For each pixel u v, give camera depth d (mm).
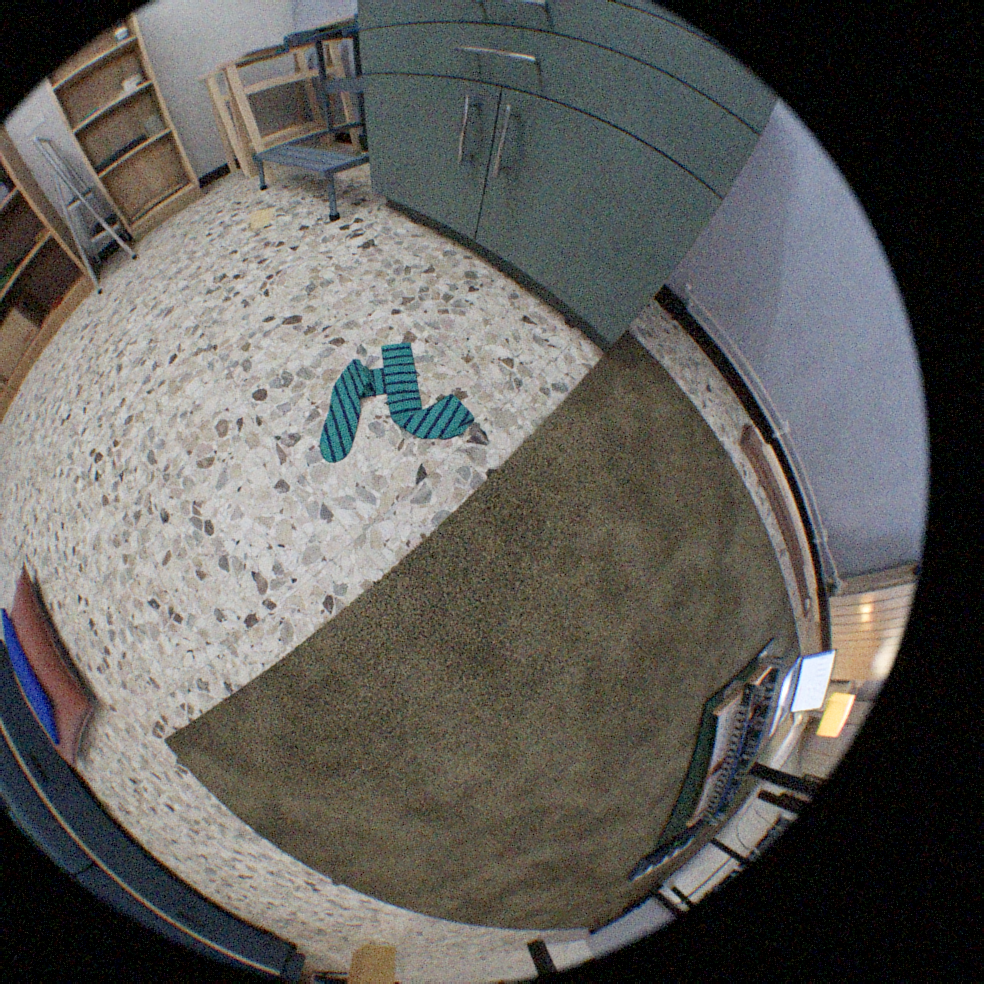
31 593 394
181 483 551
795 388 371
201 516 532
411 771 385
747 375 542
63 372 676
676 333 673
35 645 309
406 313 657
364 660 454
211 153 869
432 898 216
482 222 567
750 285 366
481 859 281
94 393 632
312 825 326
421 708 427
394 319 652
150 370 638
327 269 709
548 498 527
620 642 444
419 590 488
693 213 205
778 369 411
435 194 584
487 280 693
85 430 596
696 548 484
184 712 409
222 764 367
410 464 558
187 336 663
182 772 350
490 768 380
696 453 549
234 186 969
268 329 653
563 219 415
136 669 428
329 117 715
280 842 295
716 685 372
